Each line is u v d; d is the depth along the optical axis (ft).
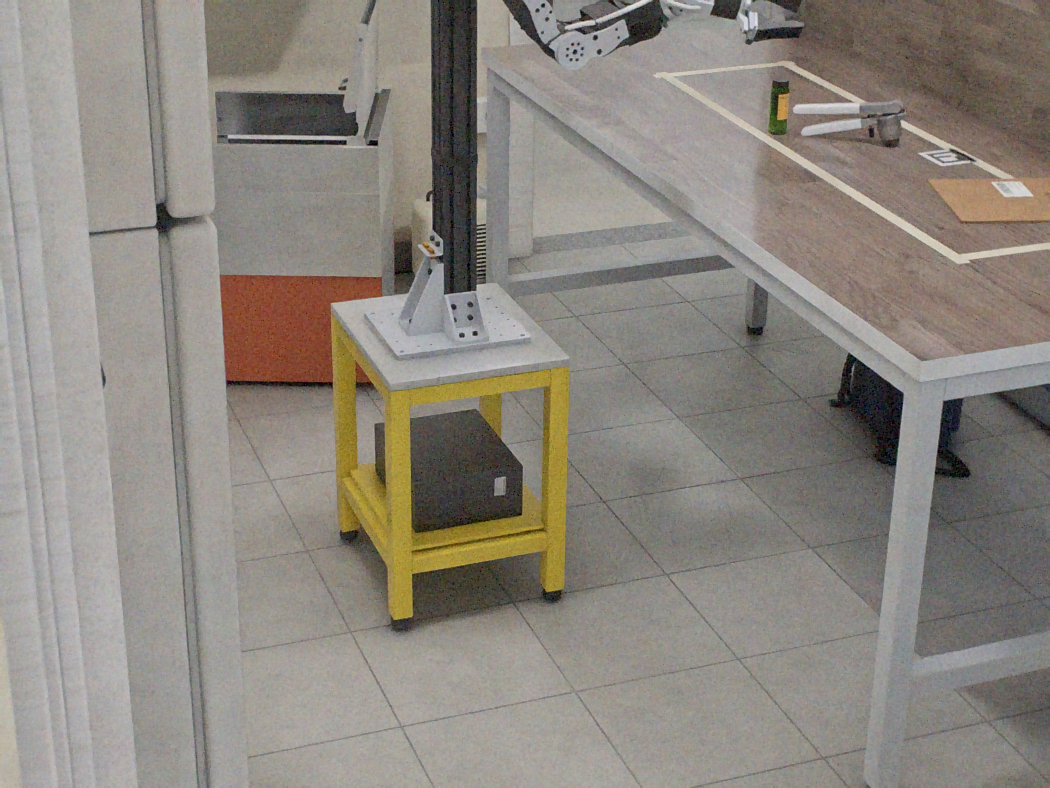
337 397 11.279
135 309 6.617
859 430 13.249
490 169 13.399
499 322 10.805
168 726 7.352
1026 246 9.675
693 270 14.312
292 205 13.178
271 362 13.698
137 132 6.366
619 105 11.896
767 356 14.398
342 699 10.160
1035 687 10.354
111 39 6.211
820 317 9.204
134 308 6.614
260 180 13.102
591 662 10.522
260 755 9.698
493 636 10.751
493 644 10.675
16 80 2.656
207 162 6.499
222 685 7.363
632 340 14.643
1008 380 8.604
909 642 9.034
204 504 7.019
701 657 10.583
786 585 11.309
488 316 10.884
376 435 11.314
